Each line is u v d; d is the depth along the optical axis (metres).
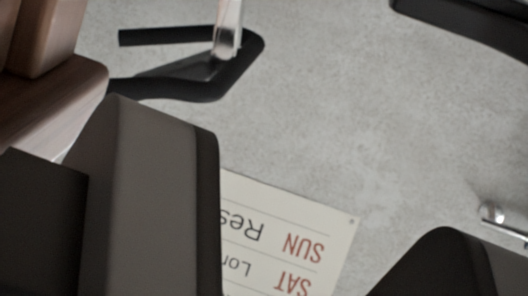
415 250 0.084
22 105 0.347
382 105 2.052
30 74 0.367
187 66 1.711
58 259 0.064
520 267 0.080
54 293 0.062
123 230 0.062
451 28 1.656
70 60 0.403
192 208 0.066
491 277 0.077
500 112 2.020
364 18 2.015
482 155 2.046
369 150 2.078
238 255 2.172
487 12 1.639
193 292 0.062
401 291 0.084
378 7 2.006
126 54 2.105
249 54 1.787
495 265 0.078
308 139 2.091
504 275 0.078
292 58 2.056
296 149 2.100
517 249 2.082
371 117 2.061
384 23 2.012
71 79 0.384
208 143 0.071
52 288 0.062
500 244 2.085
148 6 2.074
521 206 2.059
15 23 0.363
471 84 2.016
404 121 2.053
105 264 0.060
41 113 0.349
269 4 2.037
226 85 1.605
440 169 2.066
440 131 2.047
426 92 2.032
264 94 2.082
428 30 2.003
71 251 0.065
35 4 0.360
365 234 2.122
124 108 0.069
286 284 2.173
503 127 2.027
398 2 1.664
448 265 0.079
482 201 2.069
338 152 2.089
